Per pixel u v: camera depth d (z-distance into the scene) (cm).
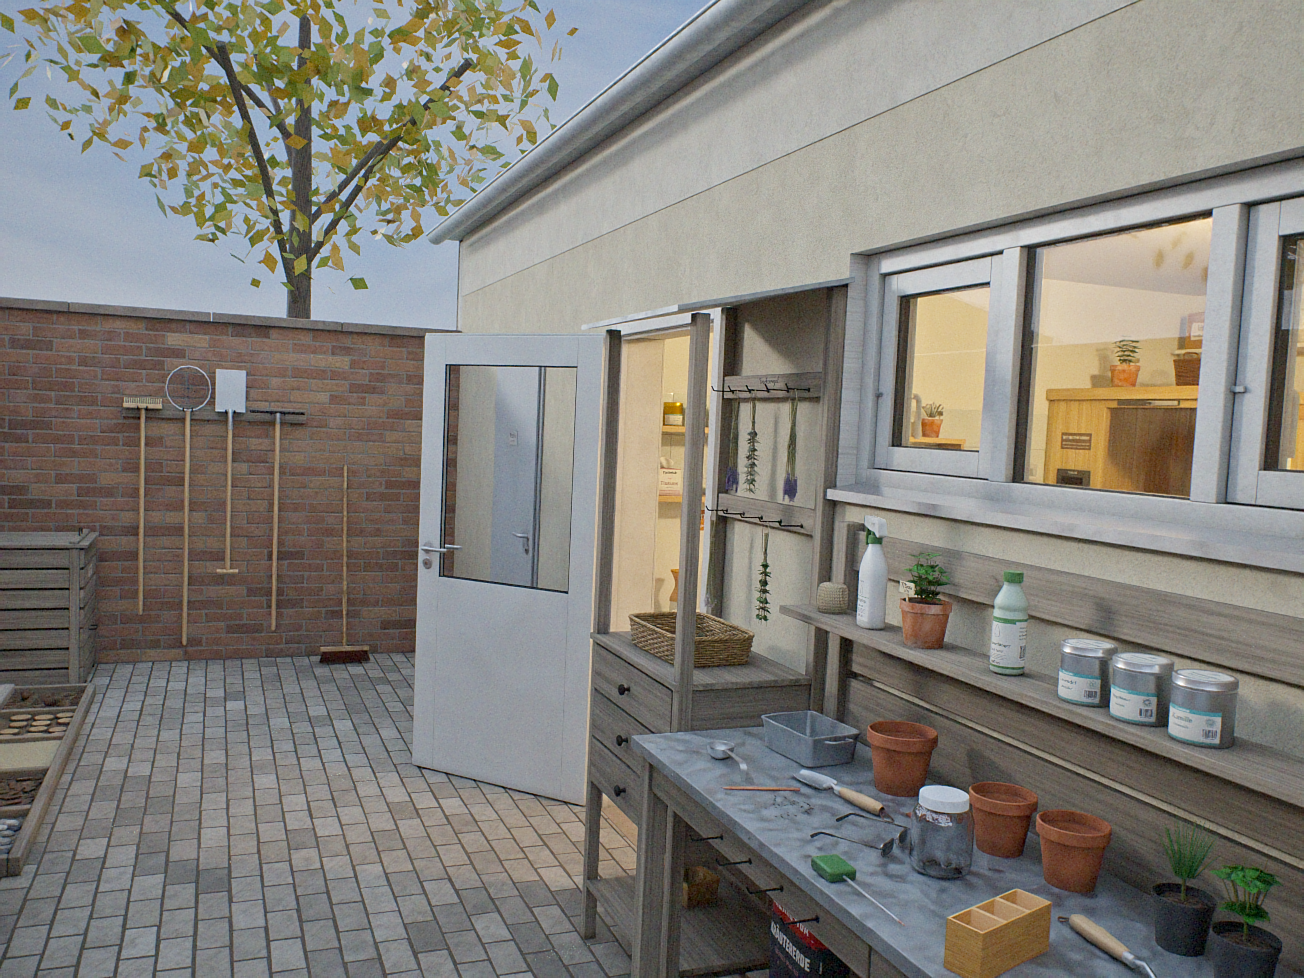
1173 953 165.5
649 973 267.6
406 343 739.1
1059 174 217.7
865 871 191.3
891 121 272.7
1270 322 181.9
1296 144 169.8
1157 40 195.4
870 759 257.1
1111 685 186.0
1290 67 171.0
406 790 481.2
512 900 376.2
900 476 276.1
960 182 246.9
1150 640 190.3
